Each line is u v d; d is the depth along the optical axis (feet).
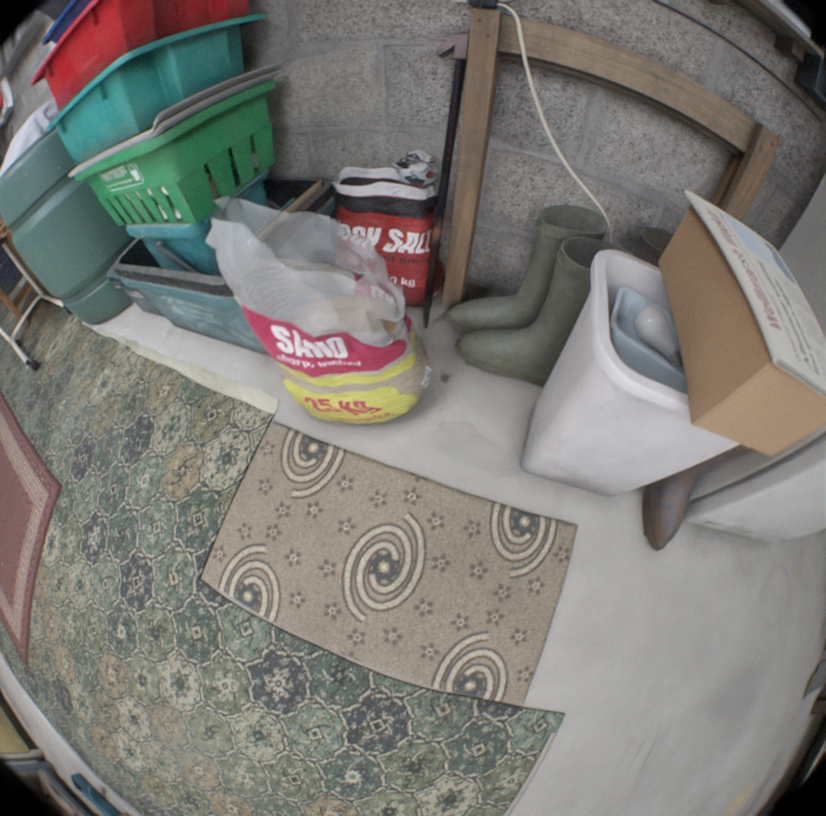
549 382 2.073
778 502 1.214
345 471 2.318
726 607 1.657
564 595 1.909
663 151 1.376
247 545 2.047
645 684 1.487
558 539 2.077
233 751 1.250
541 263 2.048
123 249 2.705
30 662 1.013
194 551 1.993
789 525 1.363
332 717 1.500
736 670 1.309
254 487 2.246
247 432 2.445
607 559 2.004
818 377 0.482
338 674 1.661
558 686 1.591
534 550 2.050
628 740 1.250
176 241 1.949
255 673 1.613
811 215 0.773
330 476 2.299
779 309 0.600
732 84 0.637
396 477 2.301
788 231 1.143
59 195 1.560
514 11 0.955
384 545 2.084
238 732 1.350
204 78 1.075
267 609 1.847
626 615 1.790
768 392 0.622
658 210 1.762
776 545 1.814
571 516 2.169
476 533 2.118
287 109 1.978
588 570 1.979
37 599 1.467
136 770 0.837
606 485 2.000
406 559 2.041
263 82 1.436
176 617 1.736
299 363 1.837
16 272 4.183
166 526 2.060
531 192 2.141
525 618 1.835
